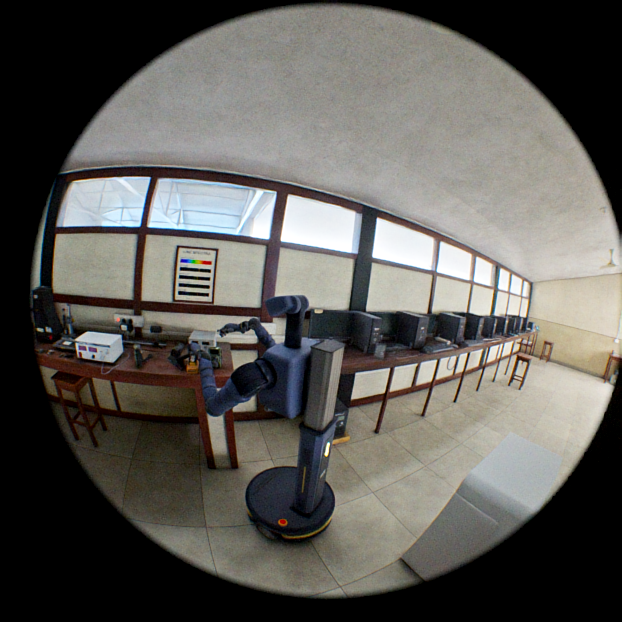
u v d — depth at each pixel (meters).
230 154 1.373
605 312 2.894
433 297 2.905
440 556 0.475
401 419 2.349
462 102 0.770
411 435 2.039
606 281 2.868
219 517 0.865
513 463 0.569
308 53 0.604
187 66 0.530
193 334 1.493
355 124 1.120
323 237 4.980
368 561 0.676
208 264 1.696
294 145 1.338
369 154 1.415
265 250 1.899
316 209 2.756
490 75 0.508
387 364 1.915
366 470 1.538
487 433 1.934
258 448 1.655
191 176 1.484
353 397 2.584
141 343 1.341
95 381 1.253
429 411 2.524
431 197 1.920
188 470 1.176
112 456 0.913
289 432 1.961
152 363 1.144
